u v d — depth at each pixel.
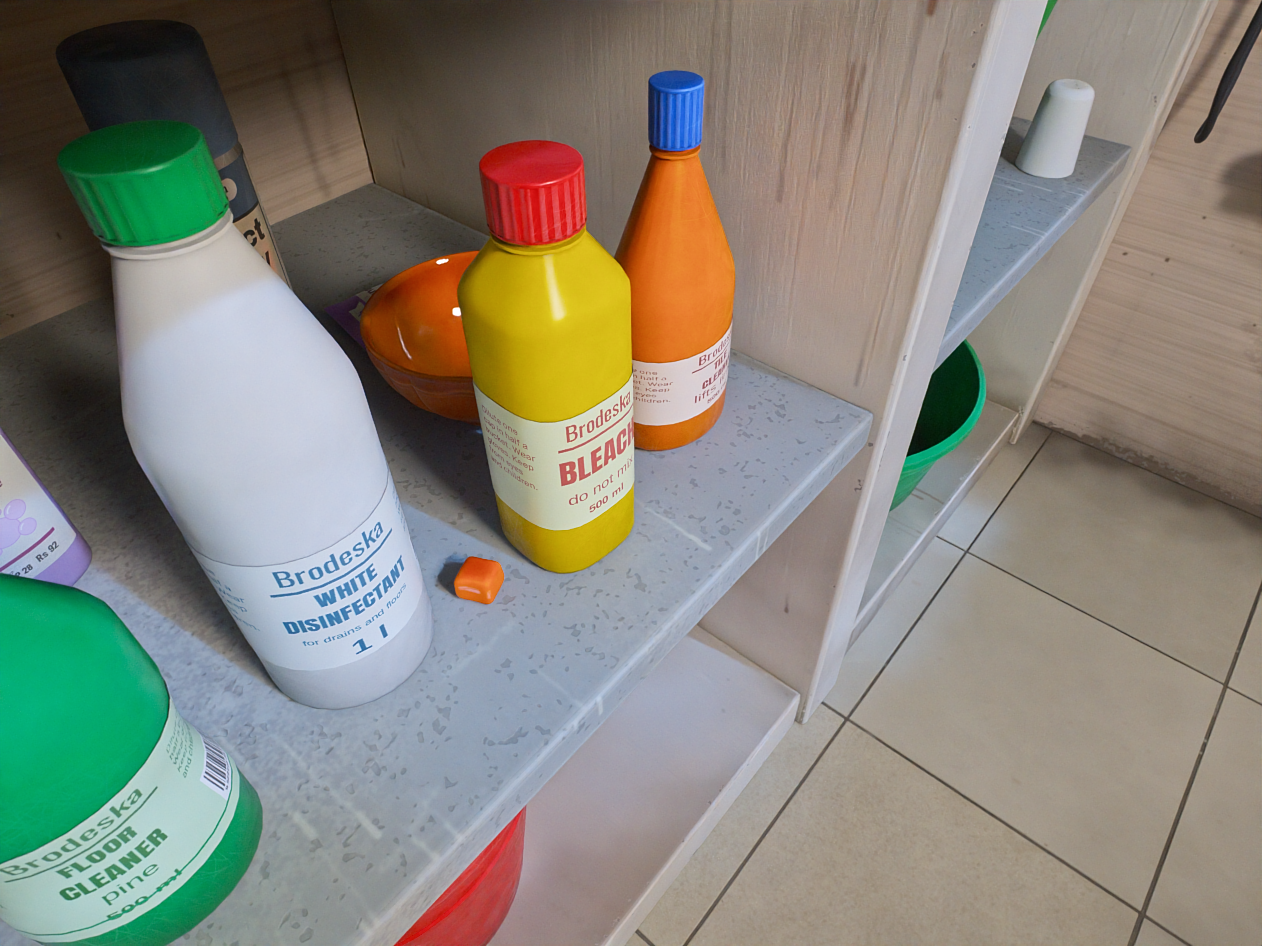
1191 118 0.876
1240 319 0.951
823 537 0.662
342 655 0.362
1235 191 0.886
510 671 0.411
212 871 0.317
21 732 0.228
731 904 0.732
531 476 0.399
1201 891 0.739
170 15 0.610
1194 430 1.056
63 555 0.436
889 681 0.893
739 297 0.576
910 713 0.865
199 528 0.300
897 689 0.886
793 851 0.765
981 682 0.891
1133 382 1.073
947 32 0.394
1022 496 1.092
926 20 0.397
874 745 0.840
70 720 0.238
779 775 0.817
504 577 0.453
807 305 0.541
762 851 0.765
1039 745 0.839
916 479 0.937
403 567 0.368
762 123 0.487
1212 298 0.958
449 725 0.390
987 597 0.973
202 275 0.253
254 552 0.307
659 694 0.815
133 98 0.376
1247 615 0.954
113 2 0.580
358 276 0.678
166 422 0.270
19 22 0.545
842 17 0.422
